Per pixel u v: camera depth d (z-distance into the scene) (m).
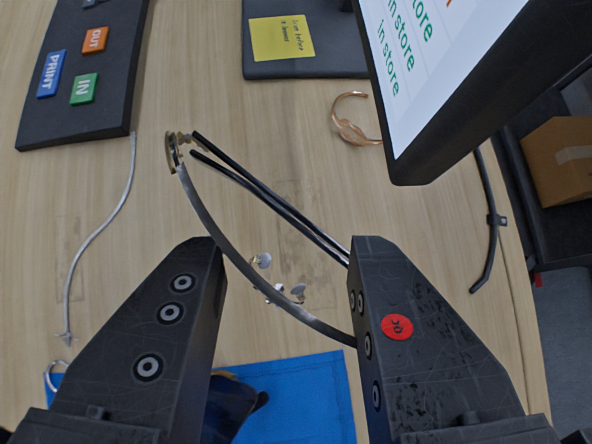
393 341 0.082
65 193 0.272
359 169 0.297
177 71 0.313
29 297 0.244
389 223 0.286
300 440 0.232
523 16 0.066
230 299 0.260
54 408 0.063
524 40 0.069
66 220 0.266
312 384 0.245
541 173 1.059
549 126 0.982
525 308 0.273
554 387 1.111
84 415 0.063
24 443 0.051
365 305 0.094
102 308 0.249
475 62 0.089
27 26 0.324
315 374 0.248
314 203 0.286
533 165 1.094
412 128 0.138
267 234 0.276
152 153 0.288
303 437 0.233
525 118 1.182
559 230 1.061
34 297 0.245
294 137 0.301
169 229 0.271
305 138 0.302
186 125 0.298
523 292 0.277
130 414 0.065
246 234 0.275
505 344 0.263
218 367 0.244
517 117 1.178
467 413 0.059
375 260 0.108
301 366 0.249
